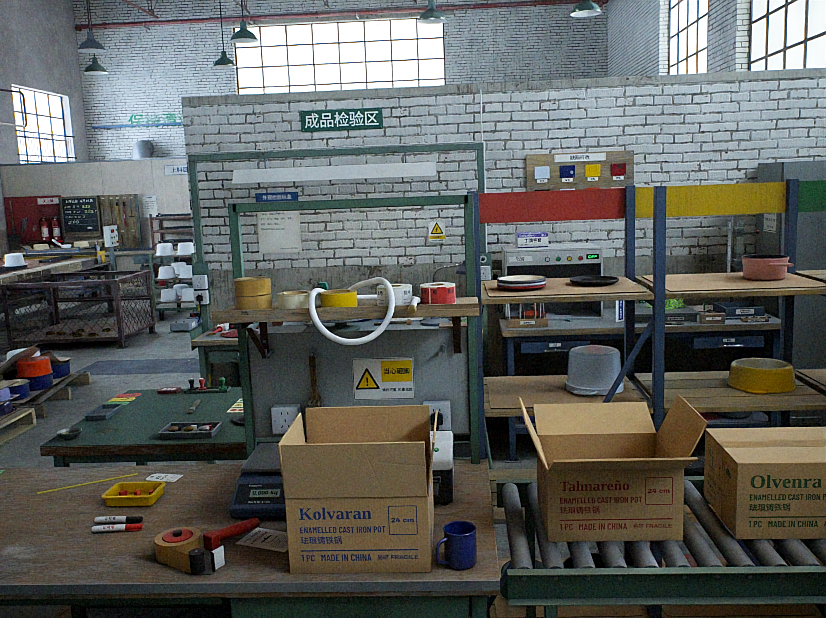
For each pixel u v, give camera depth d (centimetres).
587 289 279.3
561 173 531.2
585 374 290.0
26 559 201.1
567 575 183.9
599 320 500.5
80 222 1471.7
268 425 259.1
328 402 256.8
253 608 188.9
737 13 938.8
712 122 522.6
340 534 185.9
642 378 312.2
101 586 187.0
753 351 541.1
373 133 535.5
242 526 206.3
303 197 545.0
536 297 268.4
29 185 1485.1
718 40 1007.7
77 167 1474.7
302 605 188.1
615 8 1643.9
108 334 921.4
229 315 229.6
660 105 522.6
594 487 196.8
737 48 945.1
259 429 259.5
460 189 538.4
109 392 708.8
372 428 210.2
